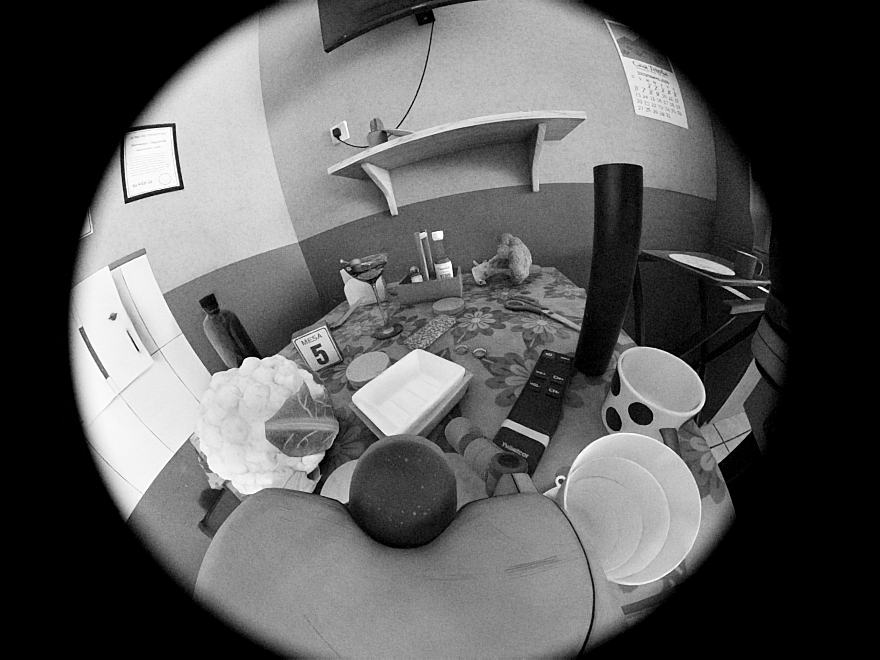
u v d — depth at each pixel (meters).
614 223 0.136
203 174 0.409
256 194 0.662
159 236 0.315
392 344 0.394
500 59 0.356
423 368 0.267
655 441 0.060
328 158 0.679
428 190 0.692
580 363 0.230
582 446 0.153
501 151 0.558
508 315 0.404
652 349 0.146
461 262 0.818
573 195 0.569
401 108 0.530
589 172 0.506
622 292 0.160
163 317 0.358
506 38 0.292
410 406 0.223
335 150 0.656
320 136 0.625
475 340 0.351
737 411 0.335
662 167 0.377
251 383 0.148
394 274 0.919
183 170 0.327
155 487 0.212
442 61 0.398
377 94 0.505
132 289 0.249
